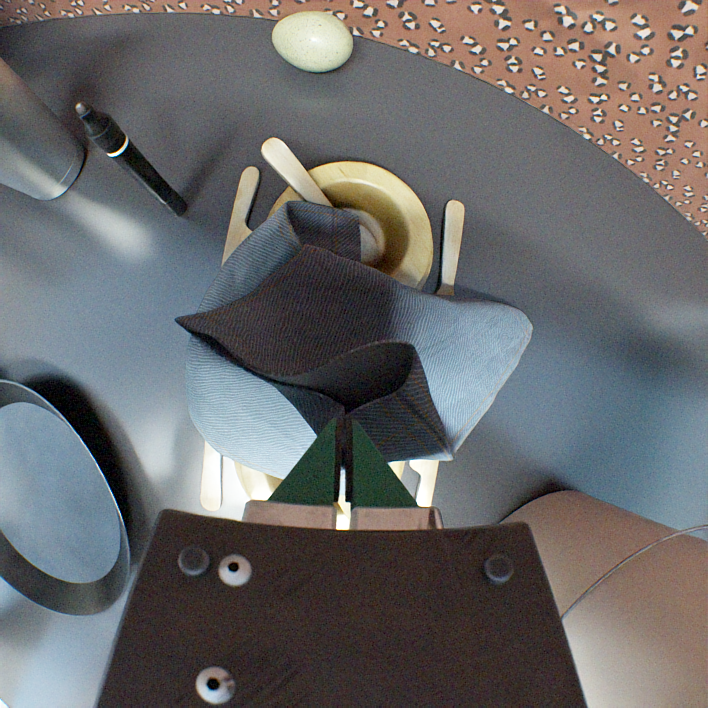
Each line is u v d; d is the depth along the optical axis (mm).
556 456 290
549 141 282
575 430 292
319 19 192
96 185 231
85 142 226
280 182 252
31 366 227
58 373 232
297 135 252
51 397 231
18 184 175
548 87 244
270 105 248
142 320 242
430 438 134
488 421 278
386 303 191
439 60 263
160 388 245
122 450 242
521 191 278
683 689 63
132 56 226
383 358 137
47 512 225
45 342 229
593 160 290
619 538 178
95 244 234
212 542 54
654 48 143
